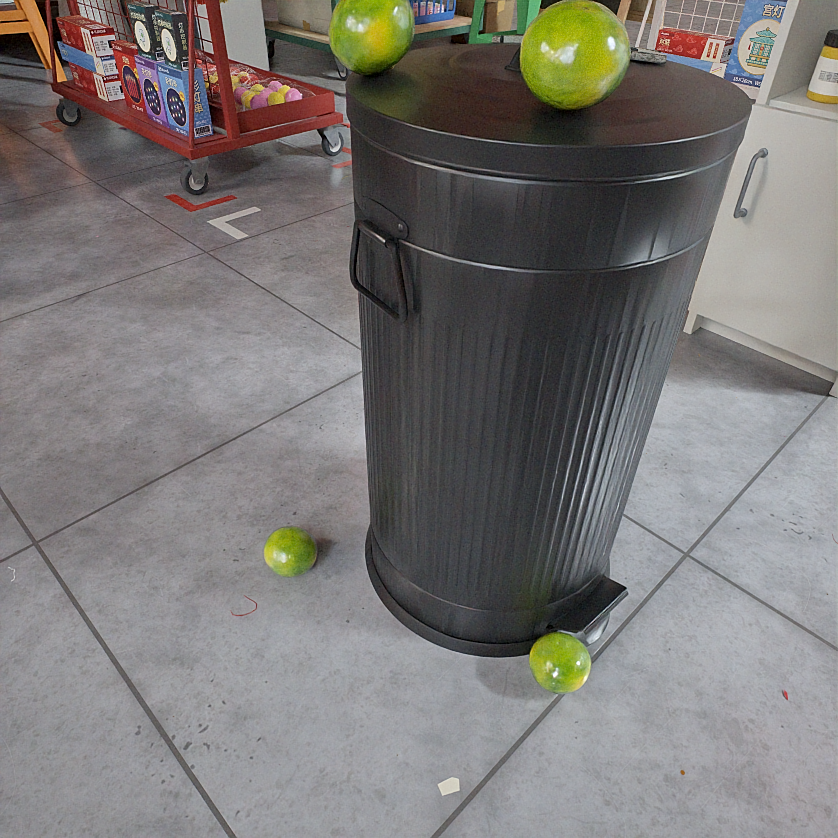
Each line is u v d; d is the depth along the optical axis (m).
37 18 2.470
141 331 1.247
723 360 1.205
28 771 0.640
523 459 0.557
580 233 0.428
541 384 0.506
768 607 0.798
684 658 0.744
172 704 0.693
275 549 0.787
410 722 0.683
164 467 0.966
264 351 1.202
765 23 2.150
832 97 0.986
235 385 1.122
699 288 1.197
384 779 0.639
